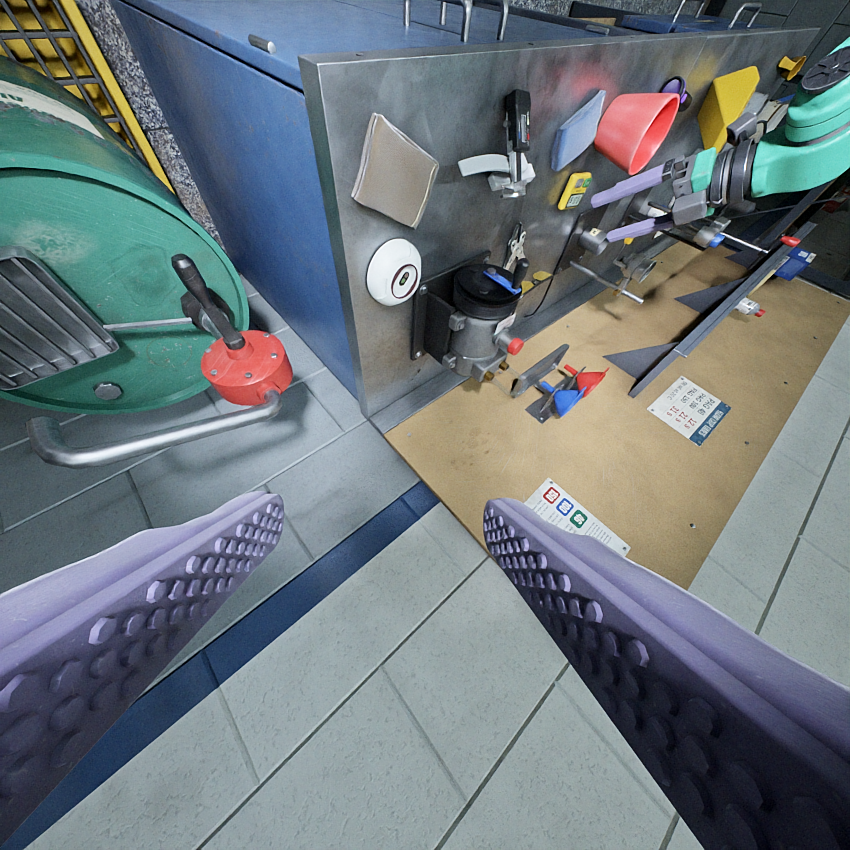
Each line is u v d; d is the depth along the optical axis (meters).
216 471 0.697
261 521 0.082
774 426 0.831
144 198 0.406
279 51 0.347
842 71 0.299
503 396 0.827
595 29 0.614
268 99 0.380
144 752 0.457
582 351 0.941
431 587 0.598
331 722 0.488
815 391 0.957
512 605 0.591
